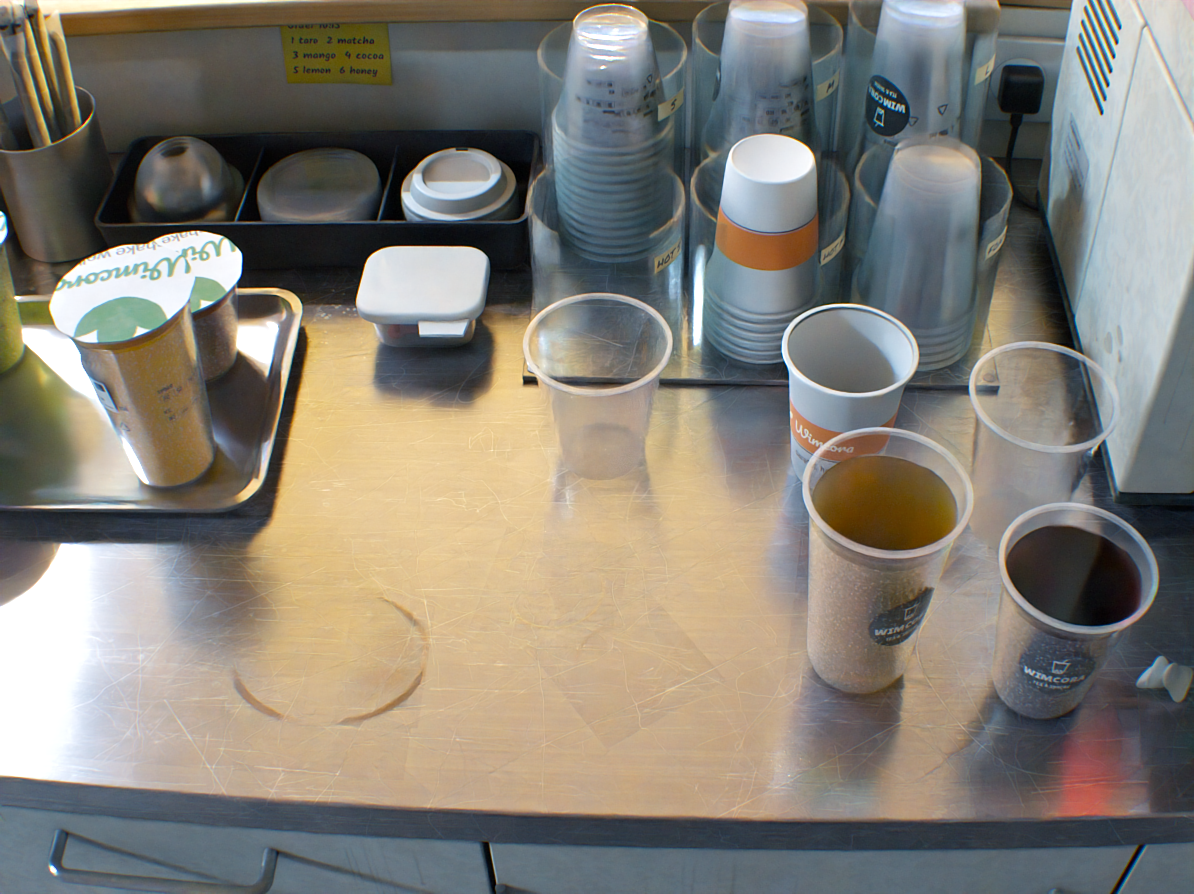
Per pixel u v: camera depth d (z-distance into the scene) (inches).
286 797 33.76
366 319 42.93
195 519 39.77
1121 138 37.67
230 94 50.09
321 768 34.31
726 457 40.97
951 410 42.06
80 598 37.91
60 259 47.59
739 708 35.30
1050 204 45.61
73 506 39.12
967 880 36.01
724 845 34.09
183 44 48.58
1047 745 34.24
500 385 43.12
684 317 44.64
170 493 40.29
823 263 40.37
